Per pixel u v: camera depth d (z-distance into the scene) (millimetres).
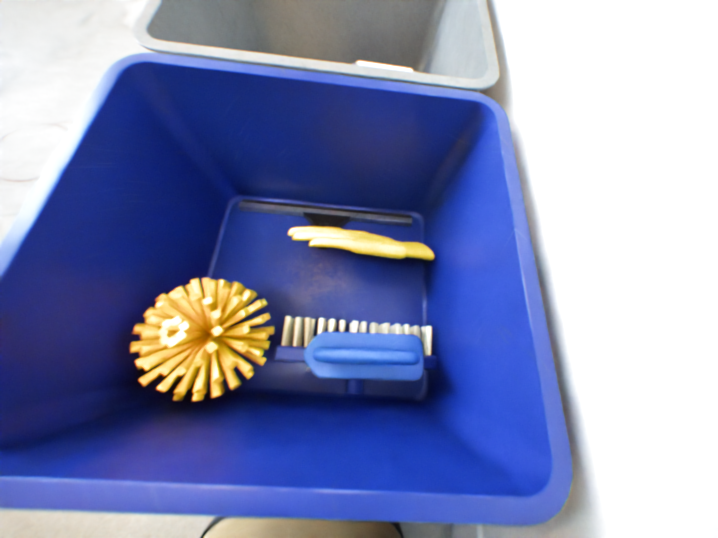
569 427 198
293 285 432
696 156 136
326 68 280
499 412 225
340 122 319
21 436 188
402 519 151
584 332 192
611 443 167
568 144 221
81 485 145
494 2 375
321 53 593
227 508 147
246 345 275
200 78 278
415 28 538
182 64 266
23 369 196
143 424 232
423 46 566
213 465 172
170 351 262
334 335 312
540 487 165
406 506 154
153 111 298
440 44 496
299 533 289
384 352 275
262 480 159
